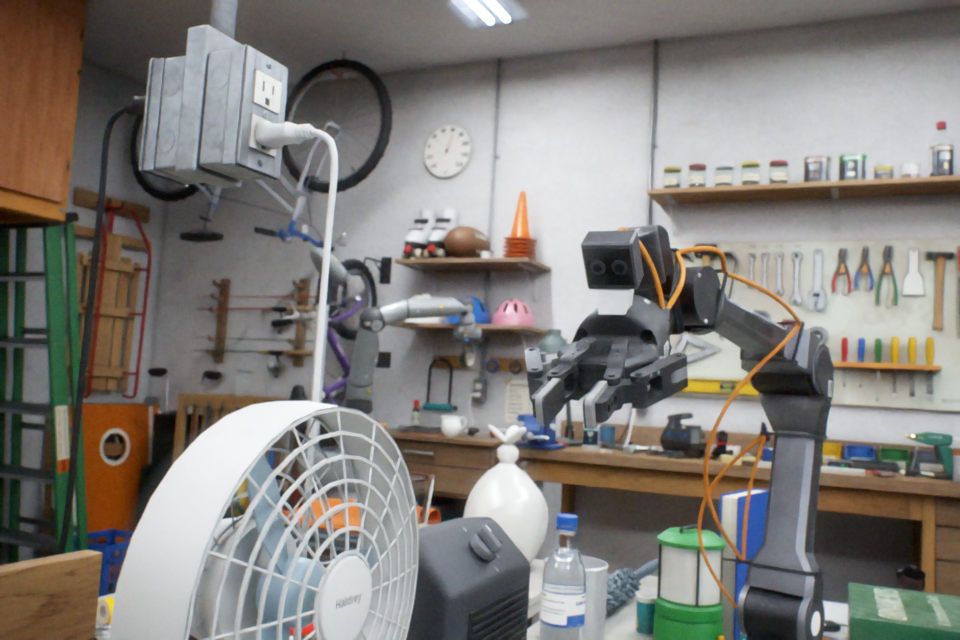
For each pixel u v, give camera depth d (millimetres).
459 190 4211
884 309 3345
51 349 3748
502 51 4084
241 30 4008
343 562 559
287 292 4579
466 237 3852
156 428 4448
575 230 3935
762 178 3612
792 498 975
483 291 4096
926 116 3375
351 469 694
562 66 4053
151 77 753
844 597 3310
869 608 1239
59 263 3800
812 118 3554
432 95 4335
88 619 685
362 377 3267
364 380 3275
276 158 745
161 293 4953
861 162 3304
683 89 3796
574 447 3352
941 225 3311
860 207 3439
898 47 3446
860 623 1184
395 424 4217
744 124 3668
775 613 940
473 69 4253
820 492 2809
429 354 4177
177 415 4298
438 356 4137
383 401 4259
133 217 4779
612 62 3950
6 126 3392
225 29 752
